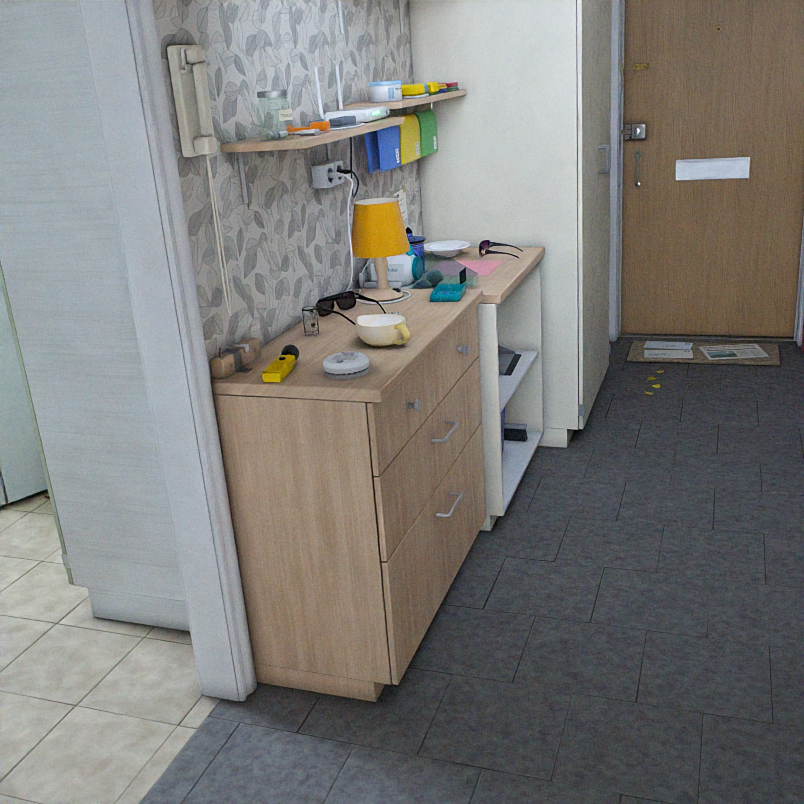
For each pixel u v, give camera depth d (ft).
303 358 7.174
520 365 10.841
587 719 7.006
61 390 7.991
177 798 6.549
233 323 7.124
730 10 13.911
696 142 14.716
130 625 8.691
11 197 7.442
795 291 15.014
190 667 7.999
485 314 9.023
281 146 6.651
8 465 11.266
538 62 10.267
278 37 7.589
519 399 11.655
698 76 14.371
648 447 11.640
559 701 7.214
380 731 7.051
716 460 11.125
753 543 9.244
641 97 14.750
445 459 8.172
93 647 8.395
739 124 14.419
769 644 7.697
